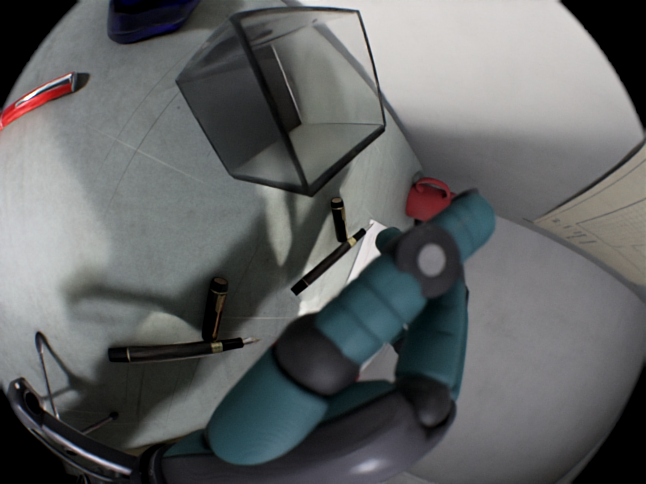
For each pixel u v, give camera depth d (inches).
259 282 7.42
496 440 17.69
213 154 4.58
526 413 15.73
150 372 4.72
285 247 7.81
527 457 10.70
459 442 22.40
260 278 7.39
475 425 21.57
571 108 2.32
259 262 7.10
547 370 15.55
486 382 22.49
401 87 8.00
